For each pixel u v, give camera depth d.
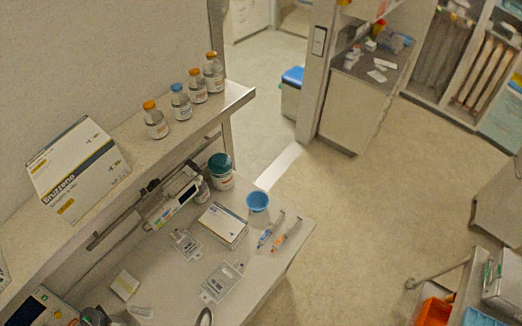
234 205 1.118
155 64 0.674
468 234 1.853
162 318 0.775
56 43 0.402
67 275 0.695
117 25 0.509
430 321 1.186
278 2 4.217
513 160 1.516
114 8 0.476
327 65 1.915
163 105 0.720
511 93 2.077
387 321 1.446
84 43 0.461
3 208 0.419
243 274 0.912
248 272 0.918
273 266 0.936
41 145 0.475
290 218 1.078
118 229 0.857
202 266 0.927
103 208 0.469
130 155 0.588
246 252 0.974
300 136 2.548
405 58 2.197
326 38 1.672
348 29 1.914
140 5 0.529
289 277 1.714
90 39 0.469
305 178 2.310
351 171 2.368
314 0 1.521
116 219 0.772
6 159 0.397
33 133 0.444
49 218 0.454
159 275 0.889
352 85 1.937
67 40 0.421
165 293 0.843
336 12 1.532
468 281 0.860
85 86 0.520
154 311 0.790
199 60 0.815
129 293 0.805
